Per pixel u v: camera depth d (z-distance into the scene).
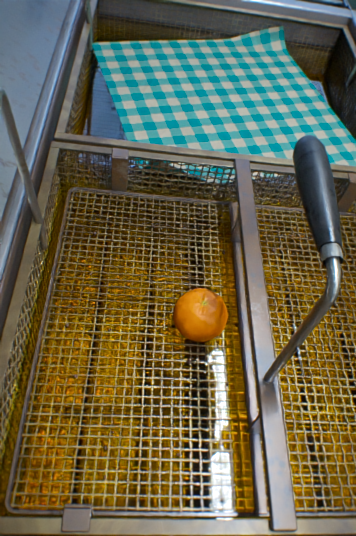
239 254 0.621
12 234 0.497
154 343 0.529
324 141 0.805
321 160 0.361
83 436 0.459
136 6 0.925
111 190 0.658
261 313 0.491
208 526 0.374
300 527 0.383
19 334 0.493
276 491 0.389
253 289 0.508
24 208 0.522
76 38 0.788
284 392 0.517
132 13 0.936
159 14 0.939
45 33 0.674
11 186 0.510
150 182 0.670
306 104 0.865
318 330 0.574
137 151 0.626
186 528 0.371
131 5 0.923
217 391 0.508
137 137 0.738
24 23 0.650
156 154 0.629
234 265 0.609
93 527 0.361
